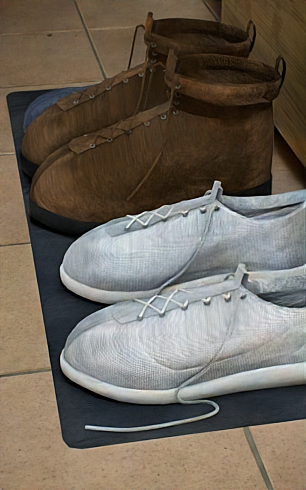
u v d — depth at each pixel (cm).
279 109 133.7
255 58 142.6
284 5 127.2
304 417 92.4
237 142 118.2
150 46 126.2
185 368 91.5
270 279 95.4
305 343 93.1
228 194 121.3
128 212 118.0
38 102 140.5
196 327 91.1
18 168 136.5
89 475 86.4
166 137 116.4
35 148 128.5
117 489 84.9
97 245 105.6
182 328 91.2
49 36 182.9
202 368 92.0
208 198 106.2
